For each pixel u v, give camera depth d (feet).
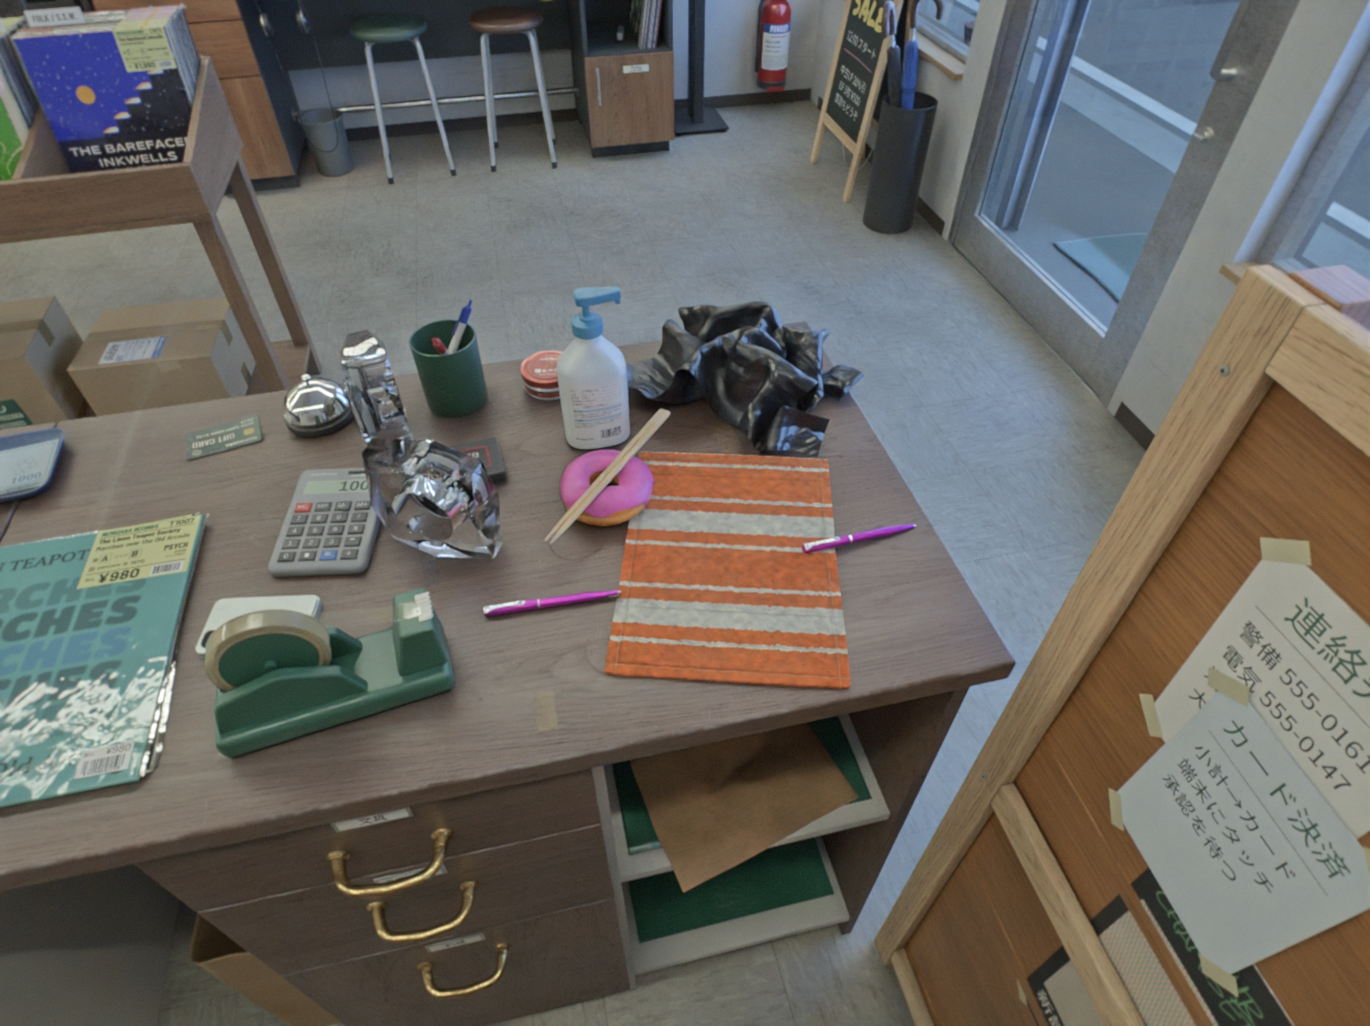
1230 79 6.087
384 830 2.382
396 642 2.313
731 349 3.197
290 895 2.548
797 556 2.756
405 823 2.381
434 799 2.252
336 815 2.194
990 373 8.432
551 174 11.913
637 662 2.456
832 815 3.524
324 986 3.183
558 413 3.322
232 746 2.198
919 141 9.724
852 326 9.056
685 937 4.342
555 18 12.019
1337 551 1.540
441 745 2.282
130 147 6.155
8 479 3.022
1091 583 2.188
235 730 2.206
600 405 3.006
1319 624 1.598
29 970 3.463
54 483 3.040
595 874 2.985
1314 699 1.635
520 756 2.258
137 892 4.365
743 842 3.434
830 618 2.571
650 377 3.423
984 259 9.700
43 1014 3.499
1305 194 5.847
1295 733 1.693
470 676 2.441
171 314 7.379
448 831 2.459
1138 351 7.471
